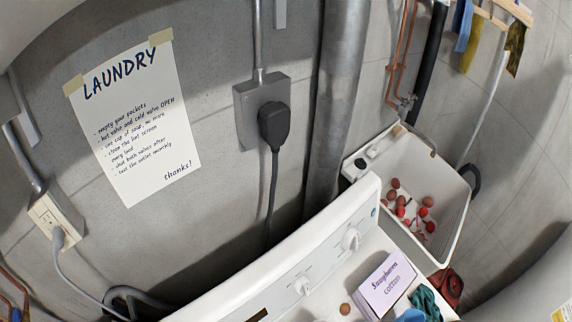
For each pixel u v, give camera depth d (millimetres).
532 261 497
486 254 870
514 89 504
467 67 682
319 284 482
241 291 346
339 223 450
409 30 622
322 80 447
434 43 782
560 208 298
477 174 750
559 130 272
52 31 110
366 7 318
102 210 302
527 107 454
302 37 407
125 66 226
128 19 193
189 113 346
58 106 167
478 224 913
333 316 432
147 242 423
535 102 397
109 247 347
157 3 210
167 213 425
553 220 350
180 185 413
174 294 606
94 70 192
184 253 533
